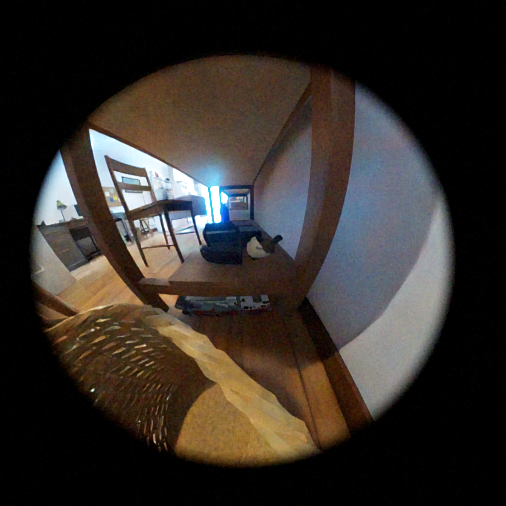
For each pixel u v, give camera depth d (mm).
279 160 364
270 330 259
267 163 534
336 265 172
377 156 51
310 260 159
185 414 71
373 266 93
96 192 85
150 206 384
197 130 165
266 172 590
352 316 120
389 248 69
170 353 94
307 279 186
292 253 384
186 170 420
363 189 90
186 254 782
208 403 96
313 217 135
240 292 213
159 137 148
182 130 151
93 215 90
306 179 228
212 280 196
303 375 137
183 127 142
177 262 661
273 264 242
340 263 162
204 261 268
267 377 148
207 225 227
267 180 598
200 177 576
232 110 115
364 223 103
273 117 131
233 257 231
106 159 205
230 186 1029
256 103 97
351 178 104
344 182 87
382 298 75
